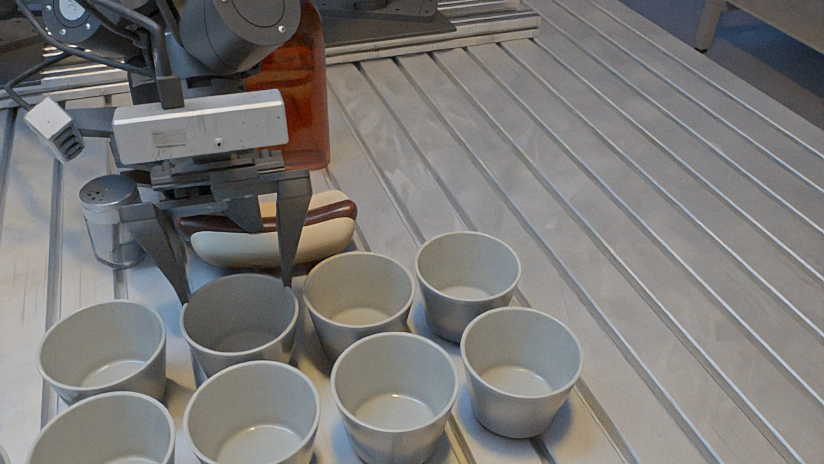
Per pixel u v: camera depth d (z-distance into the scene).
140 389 0.460
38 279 0.597
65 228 0.651
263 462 0.456
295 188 0.446
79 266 0.611
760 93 0.887
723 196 0.713
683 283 0.608
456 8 1.015
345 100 0.853
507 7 1.042
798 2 2.835
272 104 0.393
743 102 0.869
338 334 0.492
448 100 0.857
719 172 0.745
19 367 0.523
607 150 0.775
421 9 0.960
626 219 0.678
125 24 0.475
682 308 0.584
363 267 0.548
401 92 0.871
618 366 0.534
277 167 0.452
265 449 0.464
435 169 0.740
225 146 0.397
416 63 0.936
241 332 0.542
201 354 0.469
